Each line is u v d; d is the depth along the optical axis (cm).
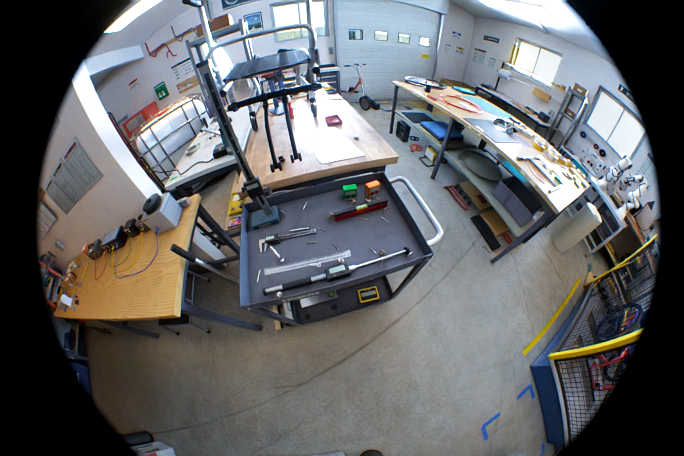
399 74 335.1
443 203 182.6
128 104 159.1
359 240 67.6
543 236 152.2
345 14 206.0
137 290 45.1
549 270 126.6
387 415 79.0
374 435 70.1
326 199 79.8
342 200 79.3
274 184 73.8
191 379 82.1
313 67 53.1
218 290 130.8
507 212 121.6
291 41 230.4
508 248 117.8
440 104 148.3
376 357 104.5
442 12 195.3
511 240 151.0
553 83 138.5
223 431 61.1
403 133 245.6
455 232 160.9
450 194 190.7
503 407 64.9
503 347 95.3
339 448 64.1
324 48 261.3
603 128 87.1
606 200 87.3
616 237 98.0
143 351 83.1
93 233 52.5
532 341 91.0
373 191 77.7
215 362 95.2
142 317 39.0
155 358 83.4
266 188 61.5
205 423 61.3
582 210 101.3
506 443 41.8
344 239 67.9
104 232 58.9
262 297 55.1
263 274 60.0
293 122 108.3
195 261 56.6
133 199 59.7
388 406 83.0
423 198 186.8
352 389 91.7
